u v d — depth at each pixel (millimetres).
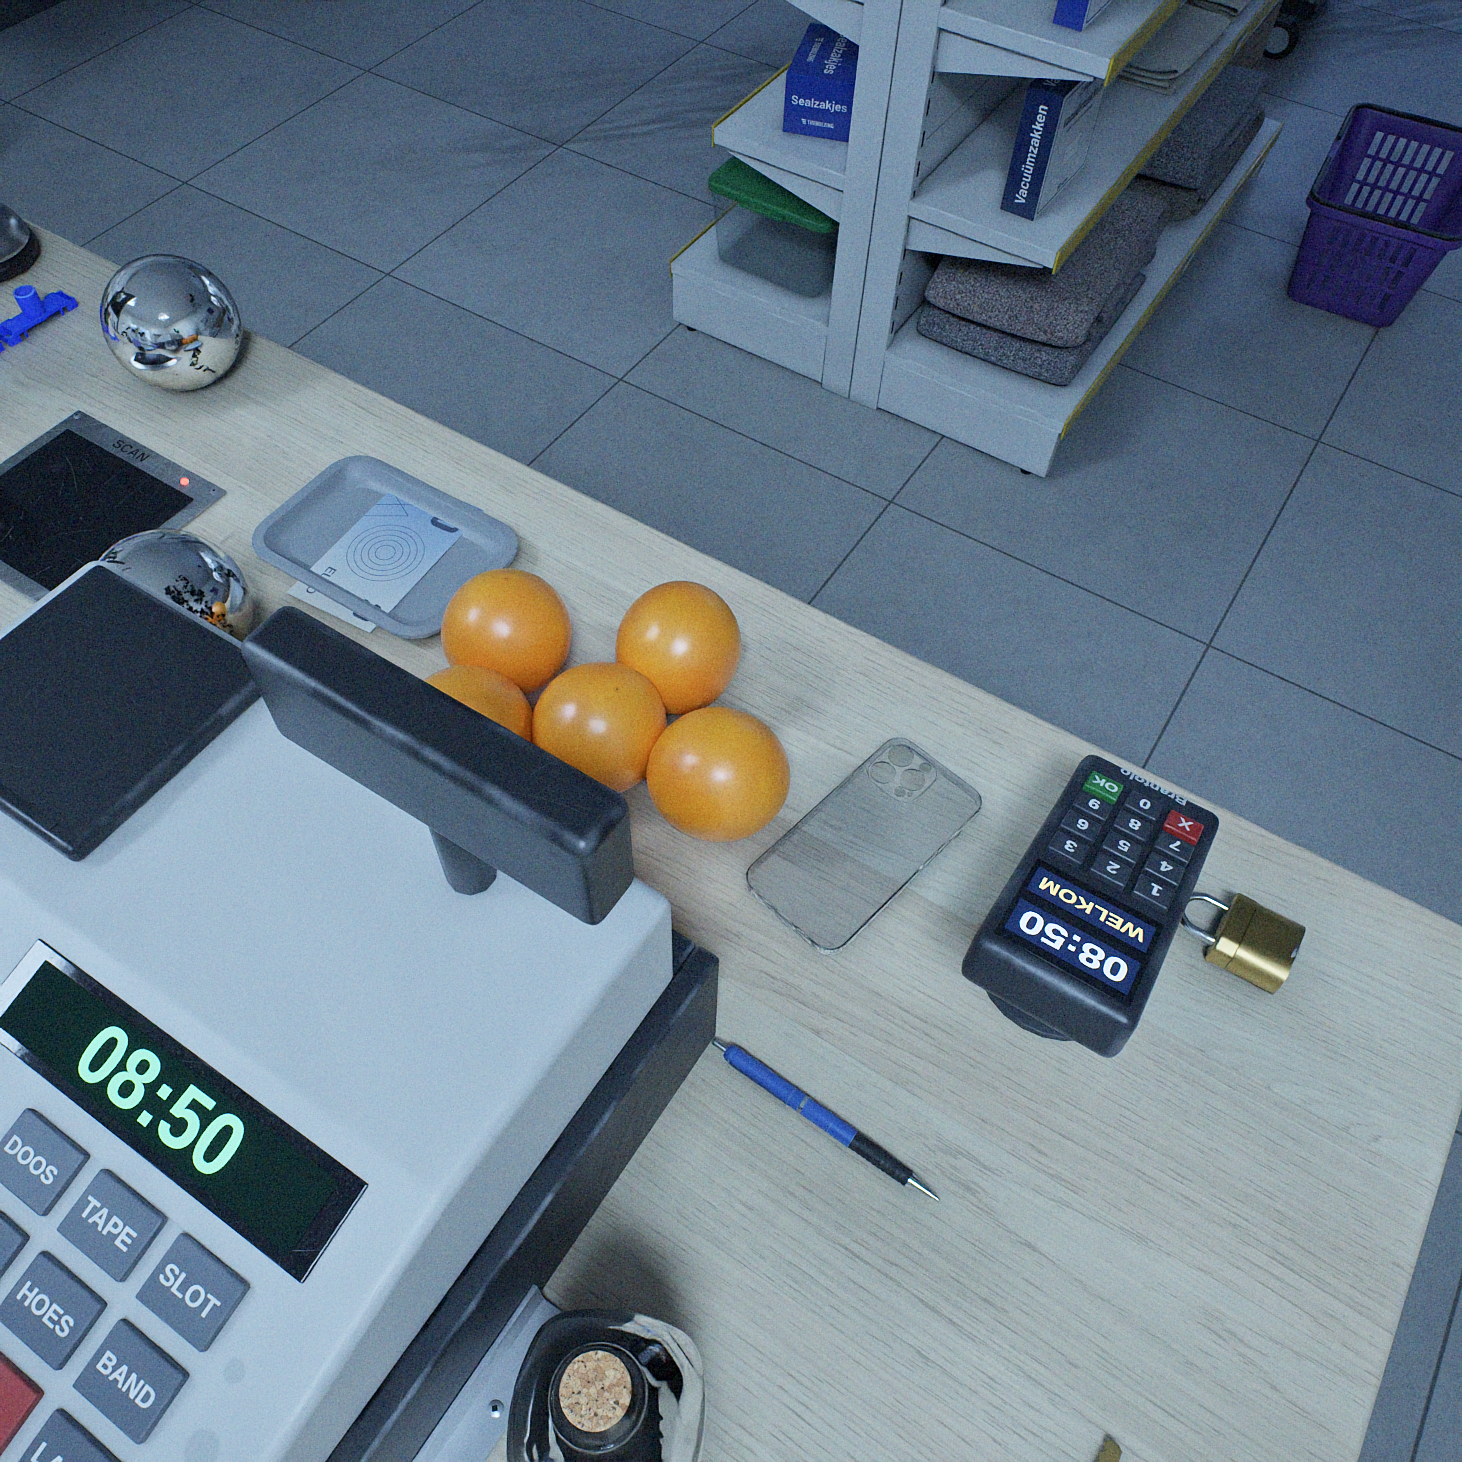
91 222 2654
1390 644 2040
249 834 529
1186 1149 643
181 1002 485
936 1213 622
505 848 433
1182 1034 679
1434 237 2317
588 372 2399
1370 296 2580
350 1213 446
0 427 942
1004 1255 611
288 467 922
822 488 2227
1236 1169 638
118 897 511
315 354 2415
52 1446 424
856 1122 648
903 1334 590
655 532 891
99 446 926
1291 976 700
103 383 973
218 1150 459
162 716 549
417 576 856
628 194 2753
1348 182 2685
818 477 2243
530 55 3098
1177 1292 603
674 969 589
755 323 2364
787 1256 609
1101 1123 650
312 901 512
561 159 2829
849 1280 603
